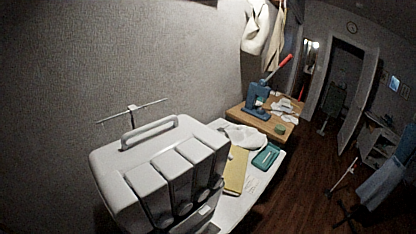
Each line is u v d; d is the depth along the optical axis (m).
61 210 0.359
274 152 0.716
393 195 0.753
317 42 2.231
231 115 1.005
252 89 0.977
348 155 1.887
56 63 0.257
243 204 0.470
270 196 1.345
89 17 0.275
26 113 0.211
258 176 0.589
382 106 1.452
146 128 0.266
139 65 0.491
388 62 1.100
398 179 0.364
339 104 3.093
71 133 0.370
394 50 0.887
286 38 1.675
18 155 0.193
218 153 0.291
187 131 0.317
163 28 0.488
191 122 0.348
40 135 0.268
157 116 0.654
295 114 1.113
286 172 1.643
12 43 0.109
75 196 0.422
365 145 1.657
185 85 0.704
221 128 0.810
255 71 1.214
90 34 0.307
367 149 1.522
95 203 0.521
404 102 0.947
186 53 0.625
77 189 0.428
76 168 0.413
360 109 1.473
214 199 0.370
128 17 0.371
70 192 0.399
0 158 0.125
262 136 0.748
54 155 0.325
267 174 0.599
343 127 2.210
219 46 0.759
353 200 1.048
